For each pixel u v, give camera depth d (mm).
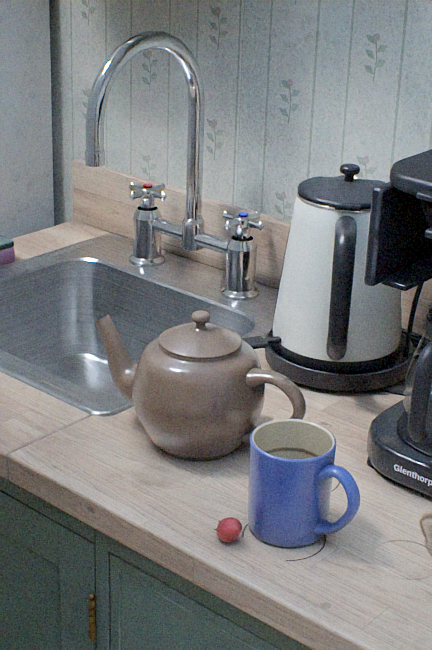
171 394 1186
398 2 1465
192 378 1180
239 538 1107
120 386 1277
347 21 1522
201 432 1193
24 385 1381
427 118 1485
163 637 1198
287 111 1627
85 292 1780
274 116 1645
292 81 1607
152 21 1744
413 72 1479
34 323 1741
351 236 1277
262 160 1682
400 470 1184
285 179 1664
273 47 1612
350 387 1376
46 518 1275
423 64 1467
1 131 1842
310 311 1370
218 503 1161
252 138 1682
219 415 1188
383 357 1394
